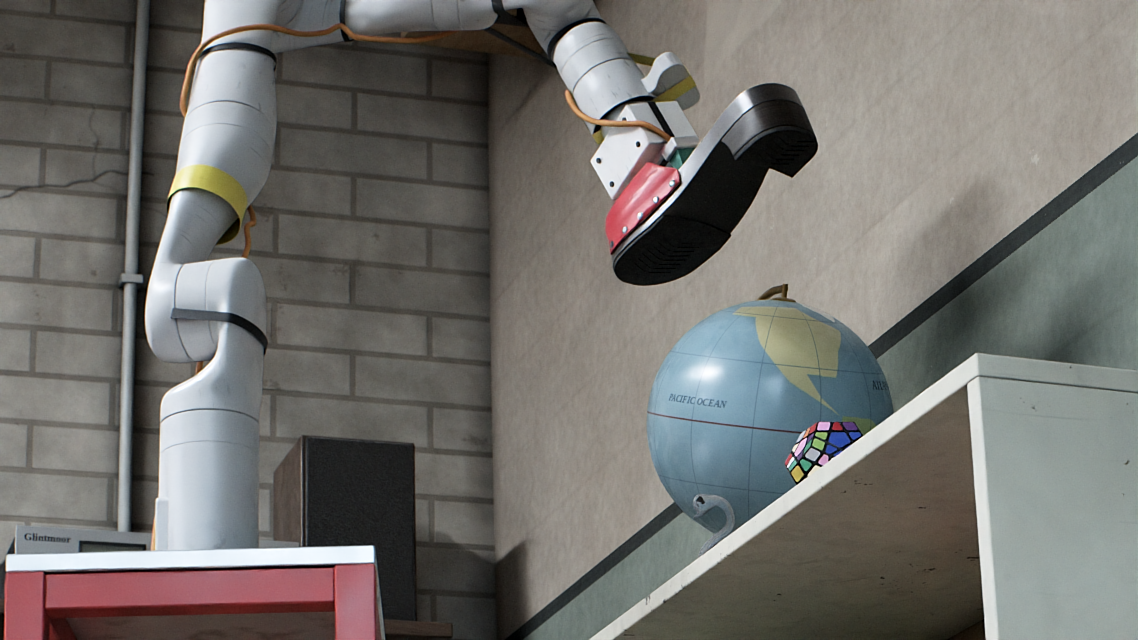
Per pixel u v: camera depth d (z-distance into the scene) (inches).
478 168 170.95
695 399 105.76
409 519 152.53
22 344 155.28
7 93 158.44
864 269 118.61
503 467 164.49
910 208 114.73
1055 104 103.55
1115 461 80.03
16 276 156.07
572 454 152.84
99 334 157.51
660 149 102.64
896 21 116.95
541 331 159.26
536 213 161.56
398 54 170.47
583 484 150.84
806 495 89.33
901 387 114.64
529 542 159.06
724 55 135.19
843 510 90.85
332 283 164.78
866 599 102.03
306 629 96.90
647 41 145.67
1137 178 97.69
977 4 109.96
